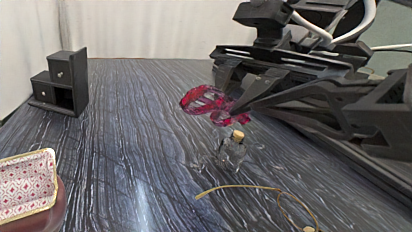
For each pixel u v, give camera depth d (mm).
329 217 253
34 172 293
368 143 103
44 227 198
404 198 262
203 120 471
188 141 405
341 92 134
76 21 1032
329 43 225
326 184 296
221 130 432
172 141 408
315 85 146
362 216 252
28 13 659
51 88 538
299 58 206
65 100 584
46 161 285
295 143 381
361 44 407
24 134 462
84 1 966
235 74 270
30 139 443
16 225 189
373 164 298
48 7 839
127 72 832
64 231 256
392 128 94
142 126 463
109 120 496
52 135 452
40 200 298
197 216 264
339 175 309
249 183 306
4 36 520
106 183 321
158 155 373
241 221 255
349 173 312
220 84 265
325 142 364
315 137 380
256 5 205
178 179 320
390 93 118
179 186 308
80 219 270
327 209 262
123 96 619
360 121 104
